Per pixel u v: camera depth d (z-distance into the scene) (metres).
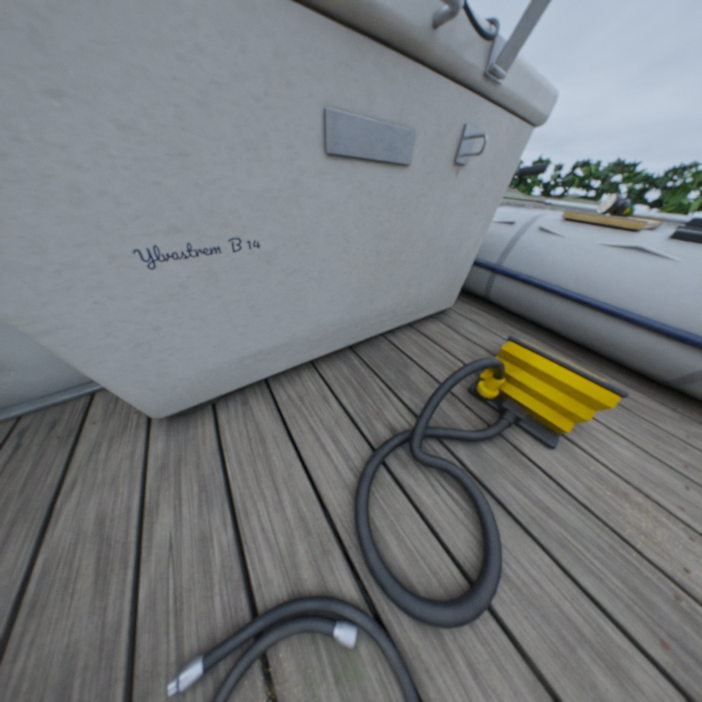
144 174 0.170
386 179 0.300
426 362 0.542
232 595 0.218
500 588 0.232
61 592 0.206
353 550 0.256
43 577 0.213
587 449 0.373
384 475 0.329
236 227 0.237
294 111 0.198
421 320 0.702
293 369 0.498
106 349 0.236
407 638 0.201
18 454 0.309
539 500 0.306
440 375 0.508
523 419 0.384
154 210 0.188
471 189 0.410
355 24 0.180
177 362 0.299
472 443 0.377
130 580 0.219
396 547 0.260
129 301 0.221
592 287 0.497
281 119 0.197
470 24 0.219
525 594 0.228
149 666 0.177
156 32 0.131
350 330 0.490
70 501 0.269
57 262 0.172
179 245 0.217
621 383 0.518
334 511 0.288
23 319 0.180
